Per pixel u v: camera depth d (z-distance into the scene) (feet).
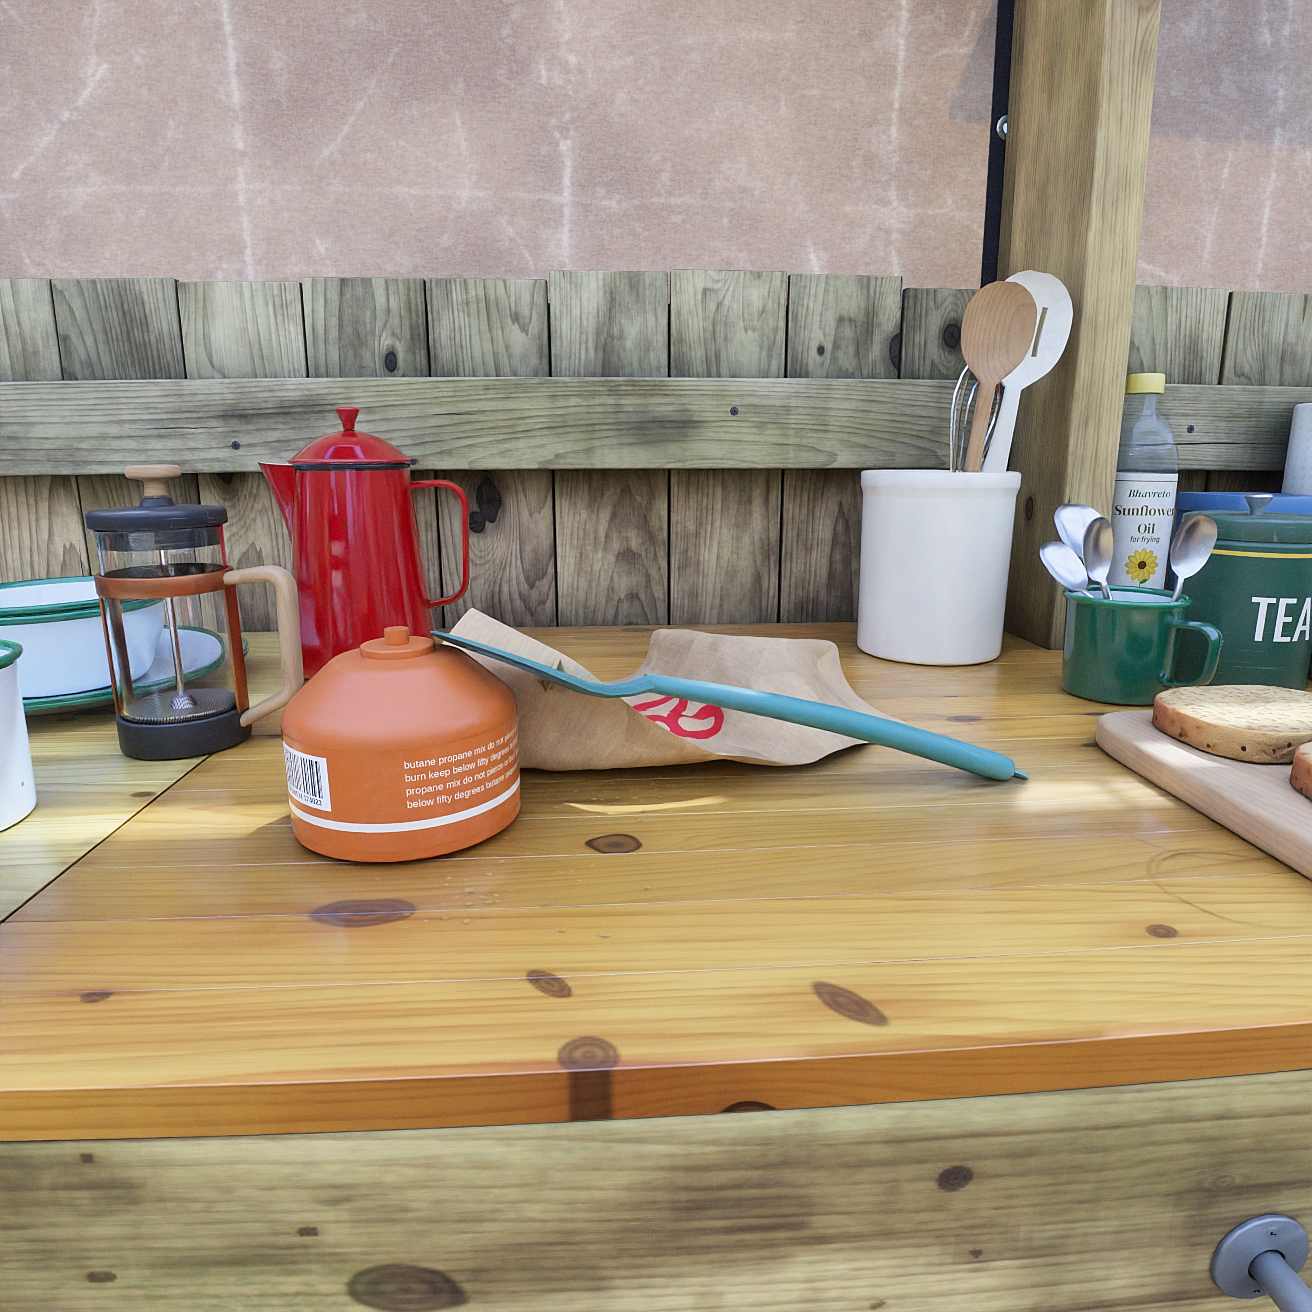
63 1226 0.809
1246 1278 0.922
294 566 2.181
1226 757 1.470
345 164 2.648
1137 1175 0.889
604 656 2.471
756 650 1.807
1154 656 1.929
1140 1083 0.865
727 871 1.195
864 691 2.100
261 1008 0.893
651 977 0.951
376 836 1.190
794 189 2.761
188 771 1.576
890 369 2.803
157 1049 0.827
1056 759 1.626
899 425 2.709
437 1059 0.819
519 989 0.929
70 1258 0.818
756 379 2.646
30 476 2.682
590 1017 0.883
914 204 2.795
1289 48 2.754
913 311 2.761
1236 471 2.964
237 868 1.201
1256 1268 0.910
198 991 0.920
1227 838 1.283
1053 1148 0.872
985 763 1.473
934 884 1.155
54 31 2.503
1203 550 1.979
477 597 2.875
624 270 2.778
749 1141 0.841
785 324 2.750
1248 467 2.823
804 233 2.794
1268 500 2.049
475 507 2.806
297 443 2.589
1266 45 2.746
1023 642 2.644
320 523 2.106
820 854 1.245
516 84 2.631
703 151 2.715
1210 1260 0.928
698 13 2.621
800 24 2.647
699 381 2.634
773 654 1.797
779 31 2.648
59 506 2.711
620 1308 0.880
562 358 2.717
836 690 1.867
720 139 2.711
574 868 1.205
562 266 2.762
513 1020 0.878
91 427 2.534
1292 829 1.184
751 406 2.663
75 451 2.546
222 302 2.606
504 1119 0.812
